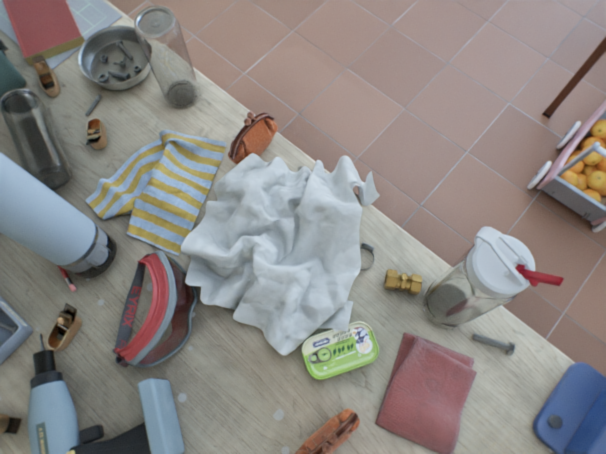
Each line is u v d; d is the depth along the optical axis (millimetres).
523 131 1840
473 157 1798
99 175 786
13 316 673
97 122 817
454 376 665
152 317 630
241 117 827
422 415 633
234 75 1935
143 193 742
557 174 1560
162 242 740
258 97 1896
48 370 638
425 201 1733
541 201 1733
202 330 695
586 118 1861
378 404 659
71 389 666
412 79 1927
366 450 638
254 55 1971
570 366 670
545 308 1592
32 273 726
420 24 2030
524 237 1683
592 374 659
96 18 903
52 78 831
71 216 641
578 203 1598
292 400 661
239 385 668
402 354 681
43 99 840
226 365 677
